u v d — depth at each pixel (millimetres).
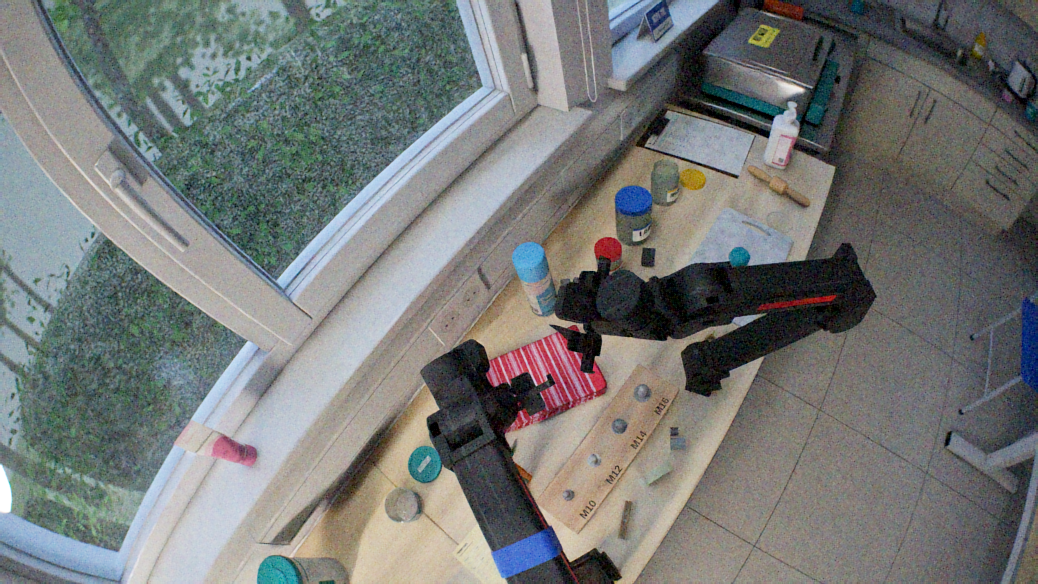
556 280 965
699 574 1218
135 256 356
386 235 694
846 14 1355
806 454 1340
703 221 980
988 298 1418
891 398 1353
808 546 1177
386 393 732
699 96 1206
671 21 1002
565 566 305
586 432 783
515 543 312
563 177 887
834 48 1305
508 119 801
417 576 689
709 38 1311
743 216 958
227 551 508
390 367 710
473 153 801
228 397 580
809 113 1053
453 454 368
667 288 495
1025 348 882
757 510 1285
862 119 1742
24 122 137
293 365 648
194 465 537
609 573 543
